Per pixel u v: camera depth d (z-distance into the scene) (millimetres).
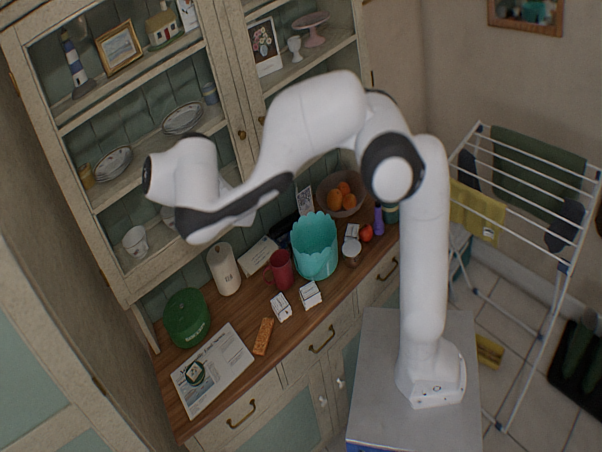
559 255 1345
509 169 1269
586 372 1035
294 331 1081
